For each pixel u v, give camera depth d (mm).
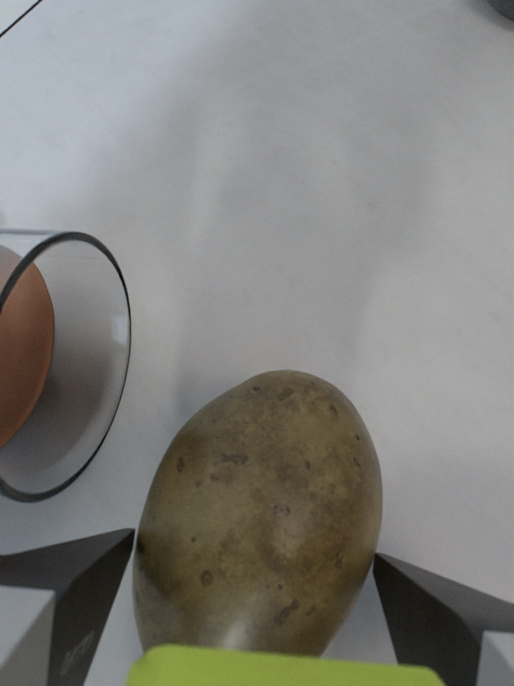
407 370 204
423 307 216
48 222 234
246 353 206
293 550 111
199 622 110
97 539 117
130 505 180
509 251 229
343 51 287
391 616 120
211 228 233
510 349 208
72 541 112
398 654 113
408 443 191
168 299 217
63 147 254
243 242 230
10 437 180
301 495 115
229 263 225
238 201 240
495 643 76
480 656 79
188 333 210
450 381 202
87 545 110
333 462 123
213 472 120
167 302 216
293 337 210
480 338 210
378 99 271
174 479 126
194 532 115
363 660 161
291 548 111
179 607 112
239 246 229
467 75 280
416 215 237
